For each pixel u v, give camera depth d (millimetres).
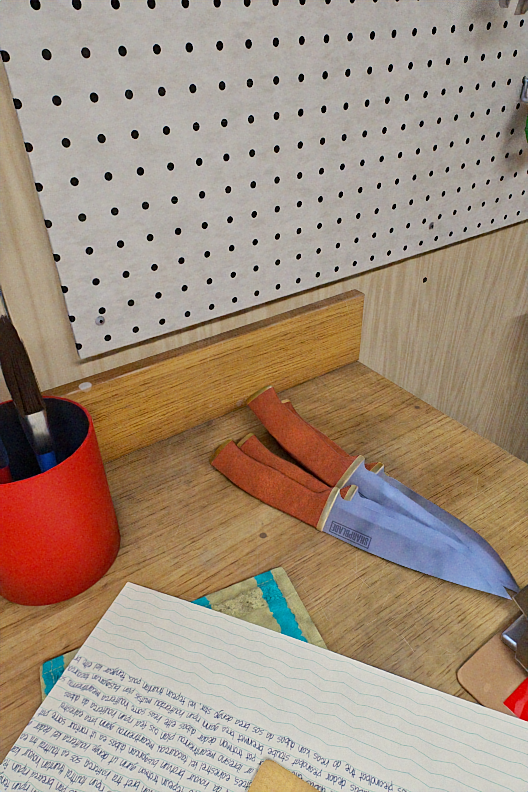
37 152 382
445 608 405
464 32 543
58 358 485
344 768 318
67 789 314
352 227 577
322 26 458
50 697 355
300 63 461
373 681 358
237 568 437
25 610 412
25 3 344
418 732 334
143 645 381
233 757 324
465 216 672
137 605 407
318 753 325
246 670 365
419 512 449
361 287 662
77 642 390
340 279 636
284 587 417
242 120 455
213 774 317
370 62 499
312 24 452
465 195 654
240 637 384
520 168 689
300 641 381
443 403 897
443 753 325
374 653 378
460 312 804
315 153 509
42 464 388
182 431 579
